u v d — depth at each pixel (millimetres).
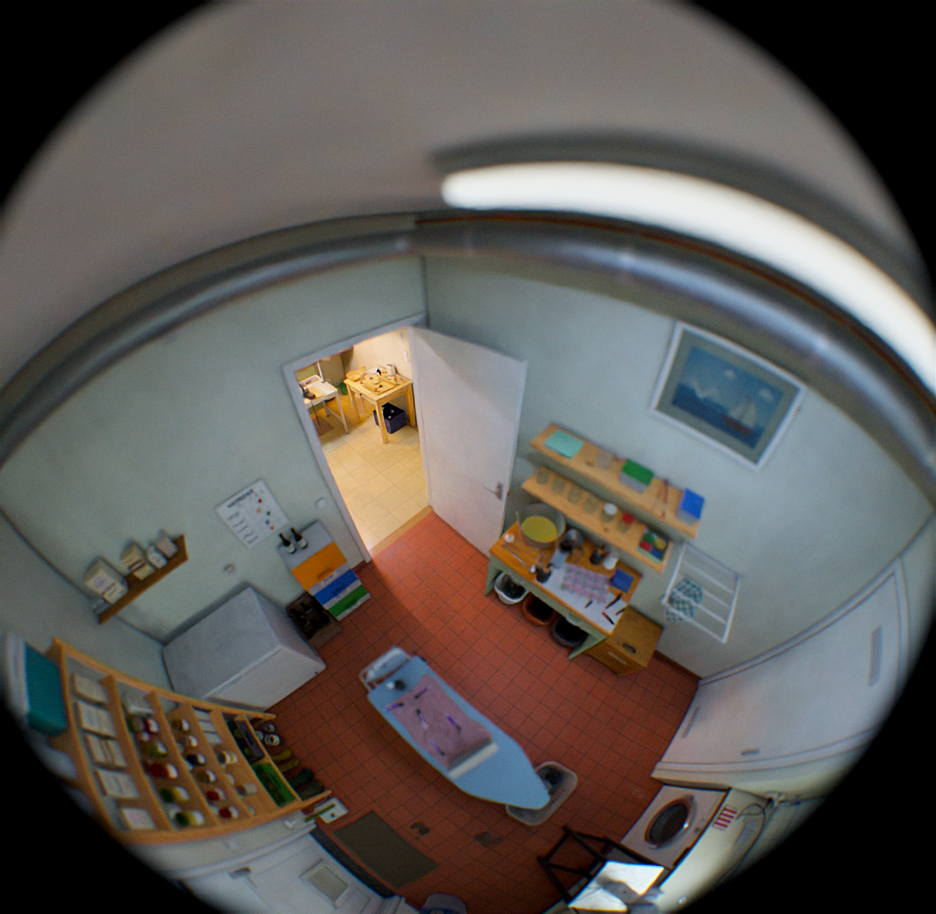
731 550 1099
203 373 1107
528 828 937
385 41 53
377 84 103
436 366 1950
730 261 601
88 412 683
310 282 1300
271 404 1468
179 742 653
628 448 1386
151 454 1024
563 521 1889
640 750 1265
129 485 960
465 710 1183
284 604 2186
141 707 540
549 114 155
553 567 1783
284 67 54
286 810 679
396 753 1490
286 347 1386
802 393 589
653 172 179
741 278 406
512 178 284
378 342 4121
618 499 1581
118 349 494
